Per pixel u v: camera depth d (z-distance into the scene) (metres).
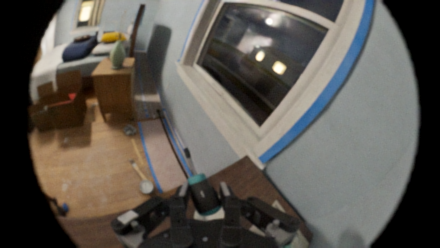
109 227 0.071
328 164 0.274
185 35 0.846
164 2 1.521
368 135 0.164
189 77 0.779
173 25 1.058
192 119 0.879
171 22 1.114
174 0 1.078
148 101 1.437
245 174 0.327
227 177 0.295
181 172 0.975
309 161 0.328
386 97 0.098
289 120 0.368
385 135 0.105
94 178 0.467
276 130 0.410
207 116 0.730
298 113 0.341
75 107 0.502
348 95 0.215
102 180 0.511
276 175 0.431
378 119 0.132
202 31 0.767
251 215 0.083
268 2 0.388
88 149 0.572
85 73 0.678
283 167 0.407
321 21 0.255
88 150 0.567
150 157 0.928
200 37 0.801
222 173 0.299
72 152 0.412
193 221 0.060
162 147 1.072
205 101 0.655
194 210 0.194
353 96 0.202
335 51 0.211
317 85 0.282
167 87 1.236
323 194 0.273
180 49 0.930
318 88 0.280
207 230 0.051
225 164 0.665
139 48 2.533
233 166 0.333
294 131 0.354
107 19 1.227
